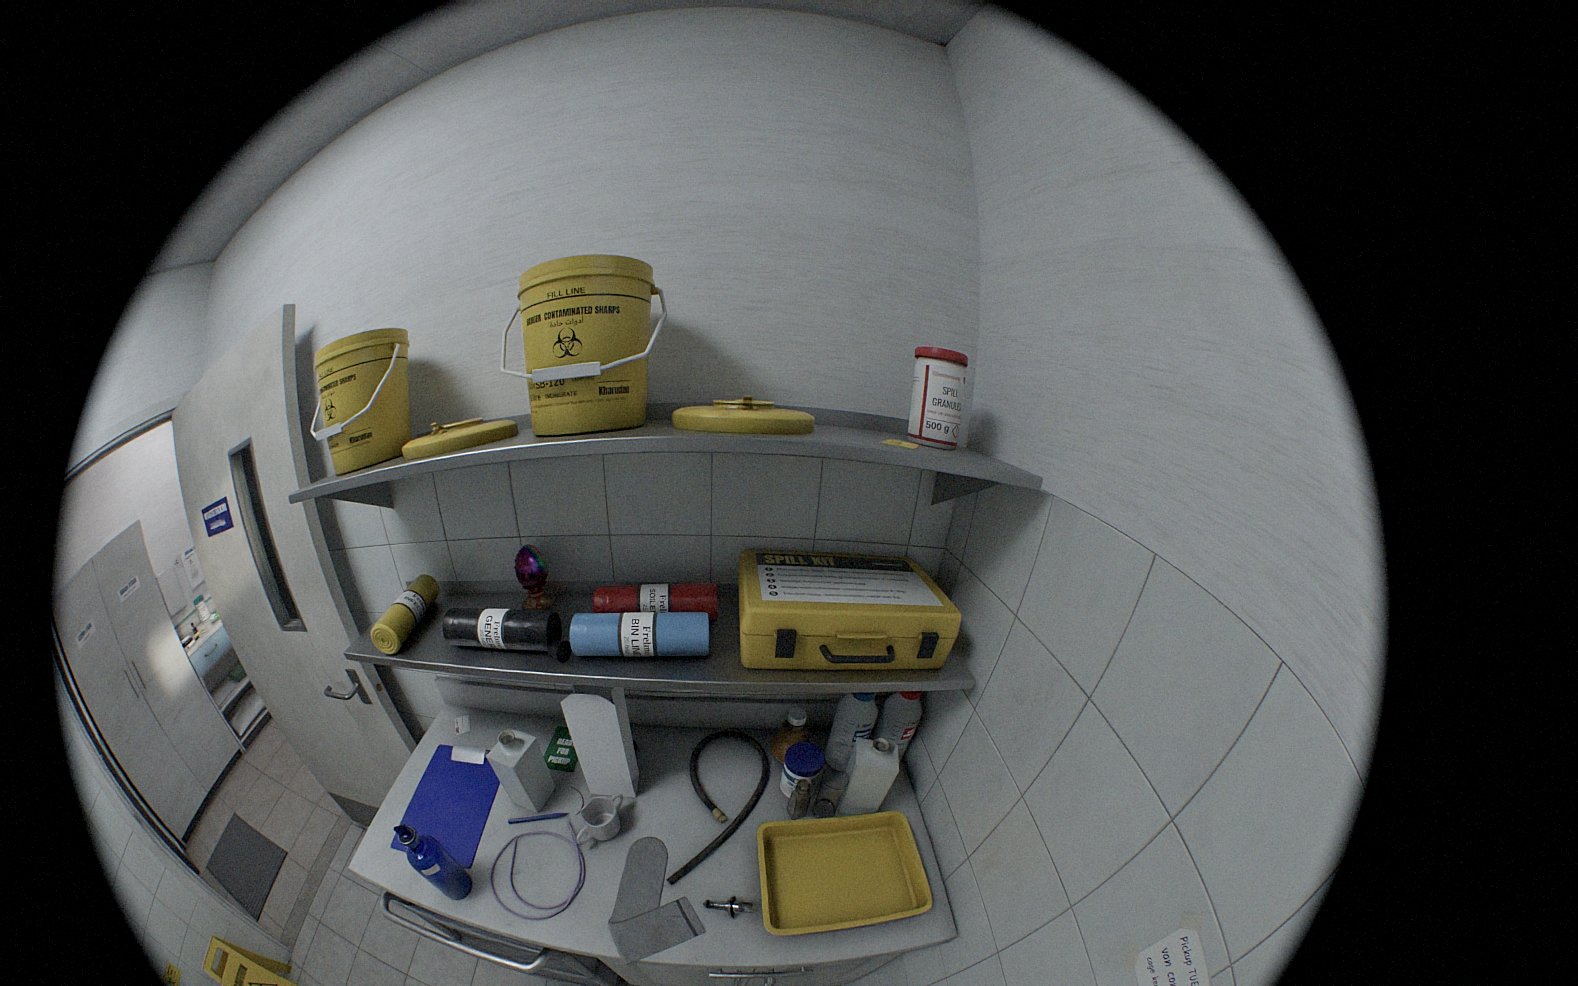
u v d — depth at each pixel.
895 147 0.344
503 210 0.423
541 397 0.450
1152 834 0.214
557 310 0.379
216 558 0.601
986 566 0.618
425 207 0.378
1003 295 0.432
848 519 0.746
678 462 0.700
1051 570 0.449
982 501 0.620
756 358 0.601
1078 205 0.184
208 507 0.512
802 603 0.594
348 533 0.759
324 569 0.696
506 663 0.626
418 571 0.817
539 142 0.341
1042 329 0.373
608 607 0.695
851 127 0.330
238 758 1.346
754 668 0.631
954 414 0.482
